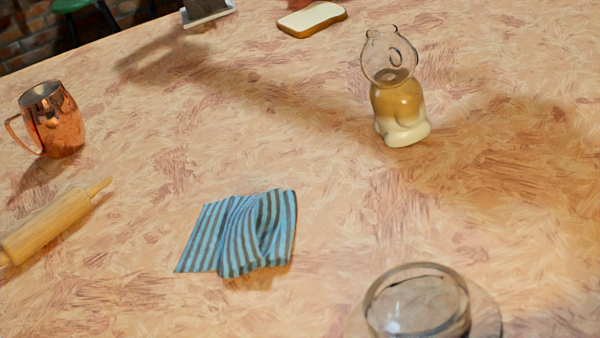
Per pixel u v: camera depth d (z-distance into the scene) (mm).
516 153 841
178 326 751
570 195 754
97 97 1304
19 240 906
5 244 899
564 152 817
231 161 994
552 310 635
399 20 1231
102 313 800
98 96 1307
